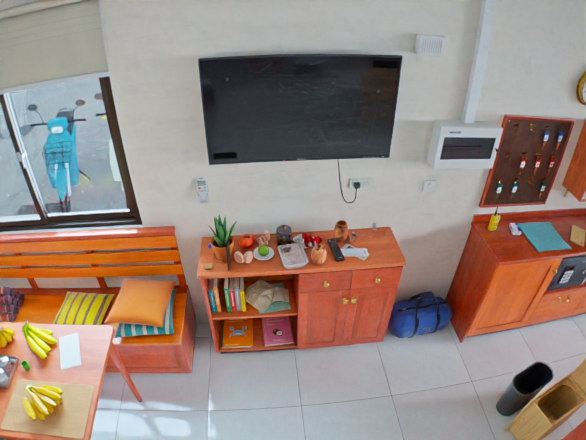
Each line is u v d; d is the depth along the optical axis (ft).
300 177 7.316
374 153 6.823
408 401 7.779
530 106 6.716
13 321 7.591
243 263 7.309
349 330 8.395
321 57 5.752
